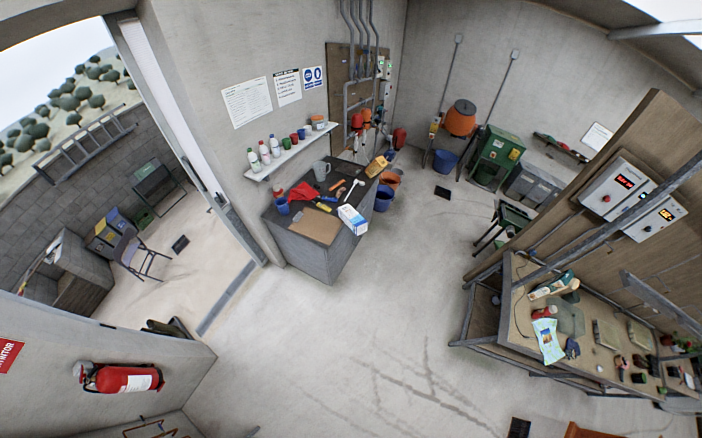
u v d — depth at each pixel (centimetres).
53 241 114.0
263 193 122.2
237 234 142.3
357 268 193.7
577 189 55.6
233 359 136.8
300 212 127.5
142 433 52.7
